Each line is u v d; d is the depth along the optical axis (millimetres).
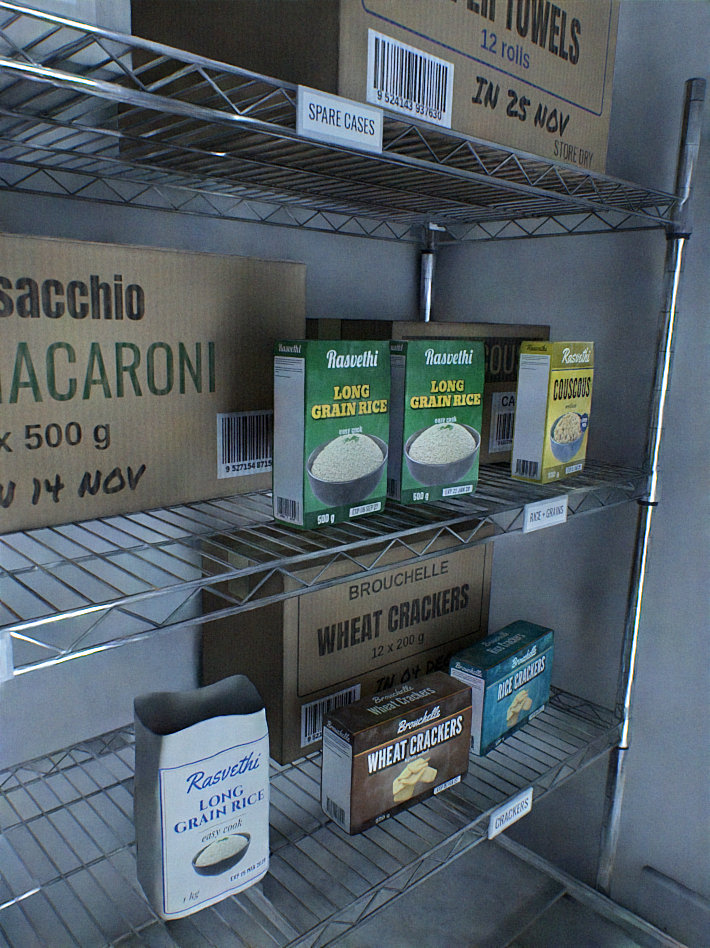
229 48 681
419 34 651
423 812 1340
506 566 1275
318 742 985
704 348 991
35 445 646
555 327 1151
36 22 480
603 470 1014
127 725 1039
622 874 1180
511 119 763
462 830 844
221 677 1045
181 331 728
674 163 991
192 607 1105
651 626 1094
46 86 554
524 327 1022
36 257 620
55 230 882
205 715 769
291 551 981
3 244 601
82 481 682
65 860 1036
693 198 979
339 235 1170
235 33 673
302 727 961
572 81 831
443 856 1231
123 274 676
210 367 757
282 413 672
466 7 688
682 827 1096
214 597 1033
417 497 790
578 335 1124
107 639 1020
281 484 686
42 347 636
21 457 640
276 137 690
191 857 695
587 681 1185
